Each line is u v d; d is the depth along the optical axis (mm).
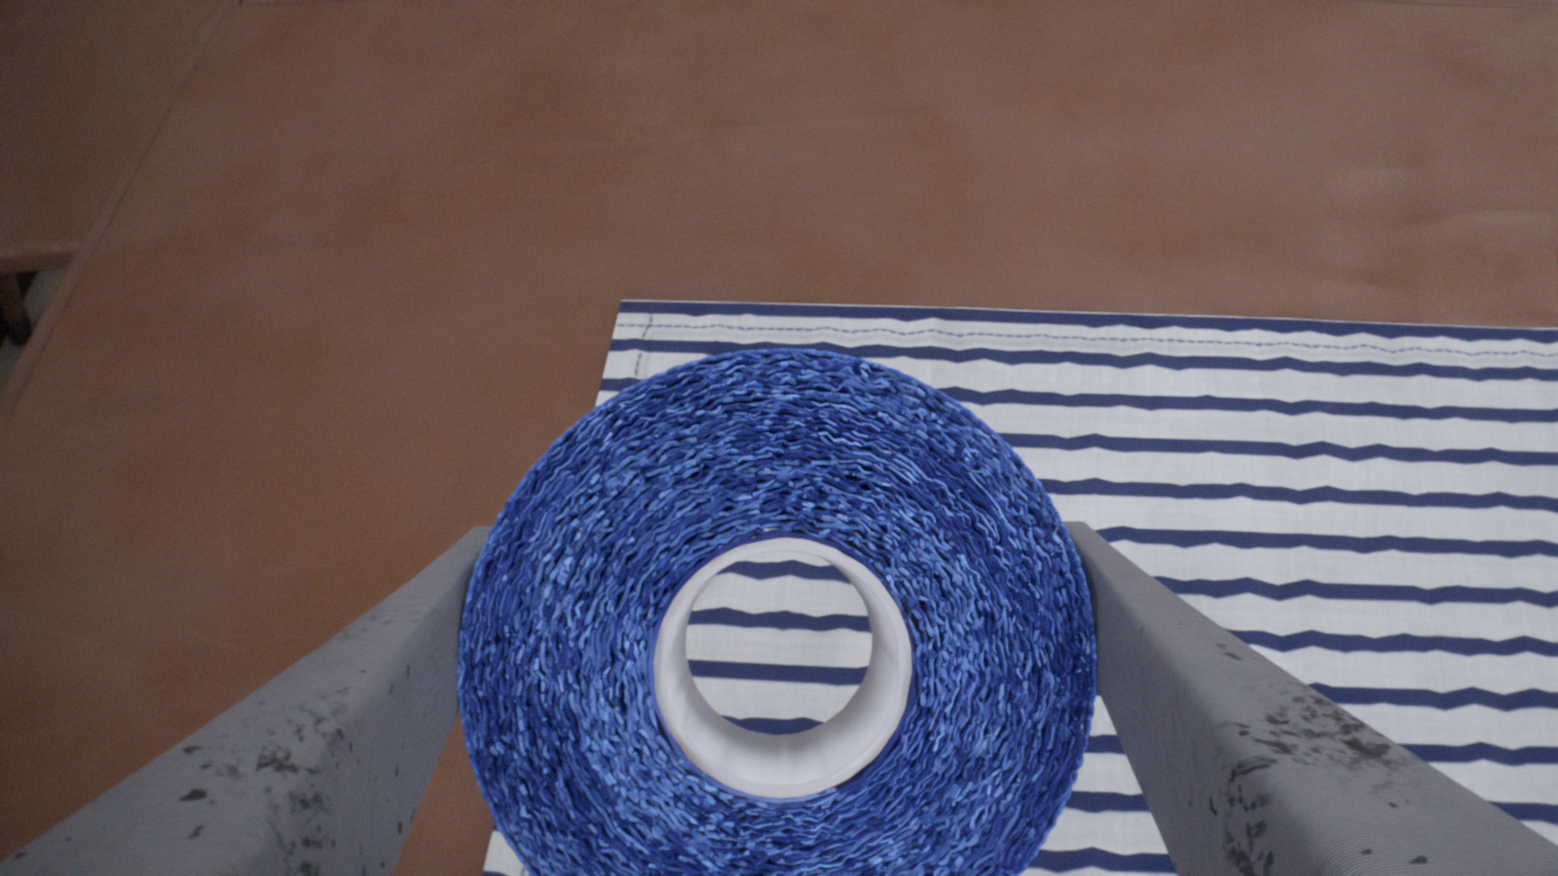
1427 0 464
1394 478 349
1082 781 305
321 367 379
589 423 146
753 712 316
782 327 383
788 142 427
